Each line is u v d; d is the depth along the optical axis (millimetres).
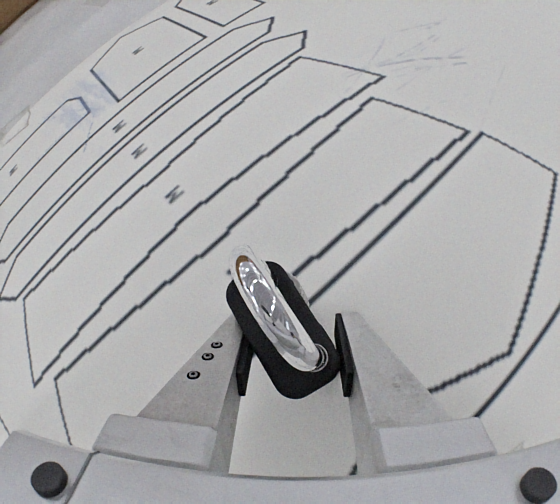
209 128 201
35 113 265
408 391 72
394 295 147
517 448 111
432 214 156
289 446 133
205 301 163
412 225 156
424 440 54
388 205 162
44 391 162
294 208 171
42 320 178
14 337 179
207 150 195
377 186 167
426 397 69
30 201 218
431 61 191
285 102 198
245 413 141
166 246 178
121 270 178
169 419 64
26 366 170
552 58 178
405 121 177
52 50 318
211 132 200
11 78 326
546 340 124
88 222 196
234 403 83
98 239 189
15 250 204
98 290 177
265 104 200
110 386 156
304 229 166
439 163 165
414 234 155
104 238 188
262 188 178
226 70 220
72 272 185
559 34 186
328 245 161
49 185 218
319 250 161
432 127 173
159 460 51
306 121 189
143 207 190
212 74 221
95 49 283
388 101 184
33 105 273
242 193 180
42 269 192
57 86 273
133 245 182
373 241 157
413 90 184
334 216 165
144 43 261
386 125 179
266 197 176
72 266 187
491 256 143
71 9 368
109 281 177
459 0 214
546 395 116
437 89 182
